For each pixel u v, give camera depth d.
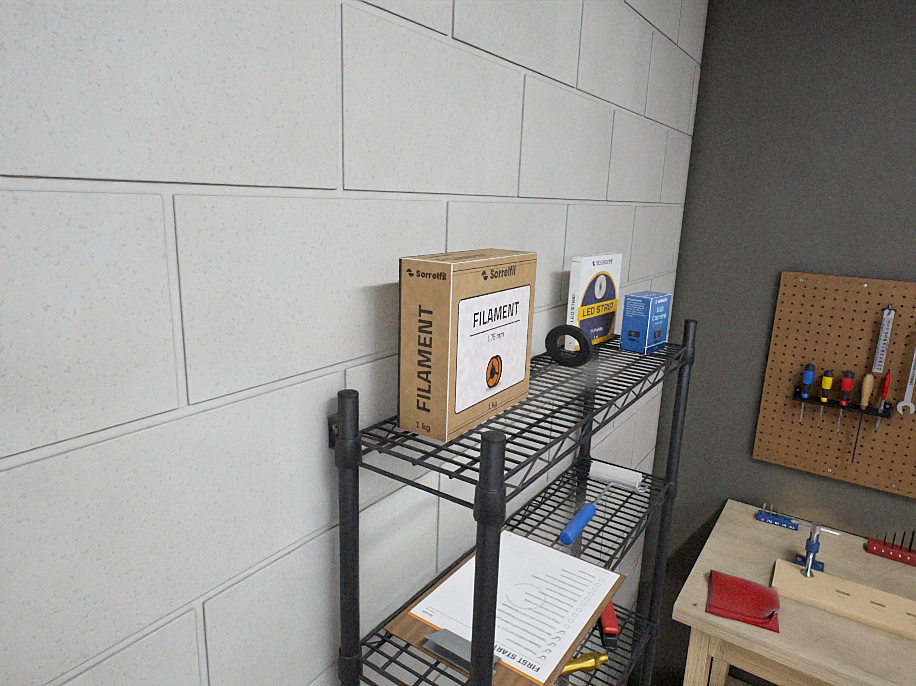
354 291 0.710
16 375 0.435
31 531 0.459
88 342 0.472
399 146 0.735
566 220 1.172
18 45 0.404
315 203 0.640
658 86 1.484
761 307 1.786
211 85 0.522
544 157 1.049
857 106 1.572
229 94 0.537
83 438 0.483
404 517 0.870
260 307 0.602
